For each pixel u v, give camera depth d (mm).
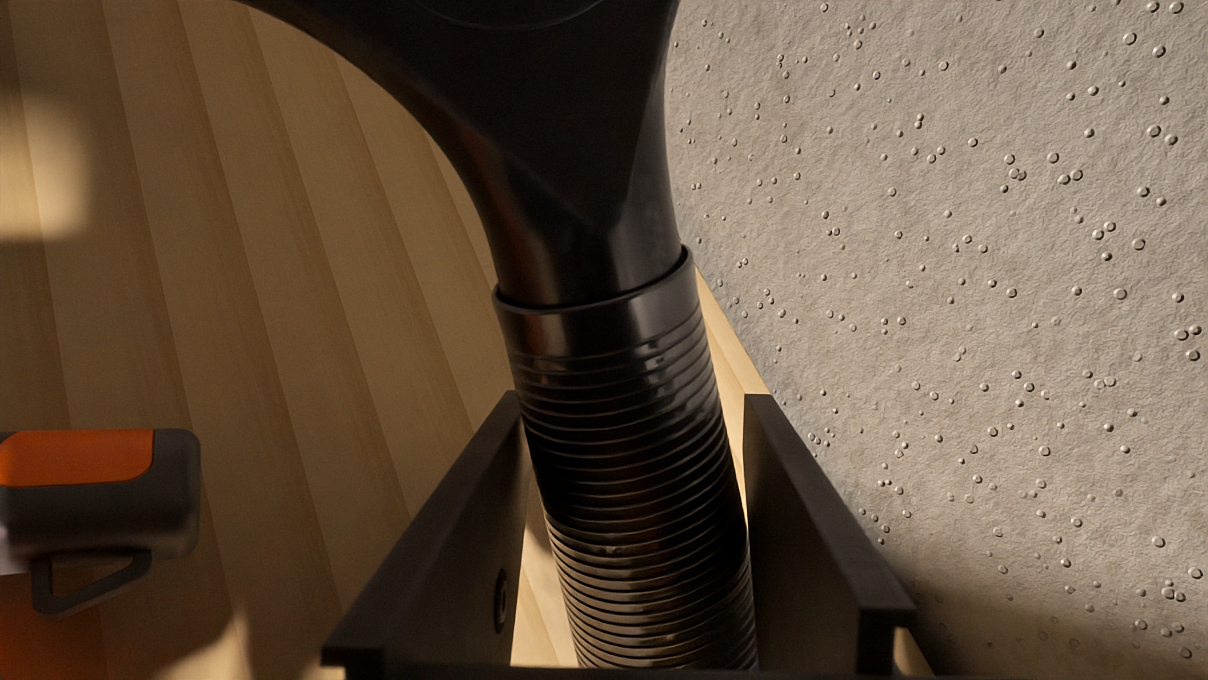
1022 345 188
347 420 167
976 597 204
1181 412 164
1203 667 166
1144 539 172
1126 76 165
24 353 144
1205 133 156
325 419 165
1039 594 191
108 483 111
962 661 209
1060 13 174
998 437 195
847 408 228
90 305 155
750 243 249
